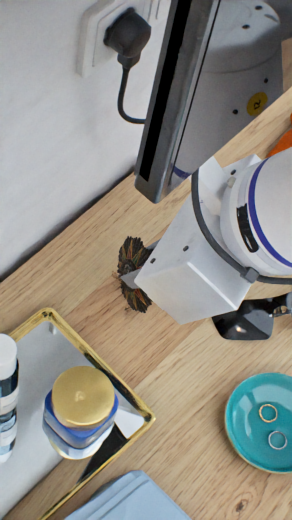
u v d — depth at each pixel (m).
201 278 0.843
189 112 0.564
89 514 0.942
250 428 1.033
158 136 0.586
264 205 0.783
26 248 1.108
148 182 0.629
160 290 0.893
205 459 1.014
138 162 0.622
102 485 0.981
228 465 1.014
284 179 0.765
